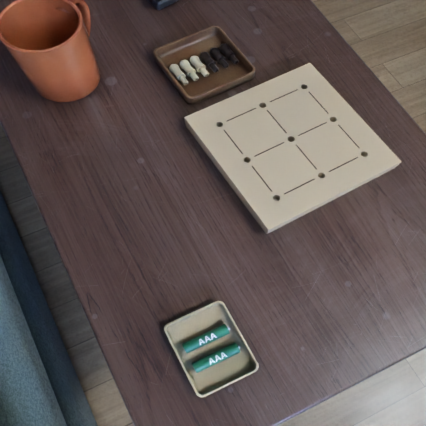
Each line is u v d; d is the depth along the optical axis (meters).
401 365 0.668
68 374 0.592
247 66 0.503
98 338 0.392
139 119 0.482
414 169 0.465
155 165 0.460
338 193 0.432
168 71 0.488
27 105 0.486
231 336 0.393
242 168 0.441
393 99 0.499
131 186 0.450
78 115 0.482
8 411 0.465
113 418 0.632
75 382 0.604
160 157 0.464
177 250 0.425
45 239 0.734
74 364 0.659
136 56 0.516
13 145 0.466
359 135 0.459
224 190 0.451
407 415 0.642
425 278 0.419
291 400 0.375
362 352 0.392
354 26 0.931
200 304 0.405
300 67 0.492
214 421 0.368
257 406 0.373
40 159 0.460
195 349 0.380
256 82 0.505
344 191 0.436
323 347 0.393
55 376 0.569
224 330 0.383
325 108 0.471
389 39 0.919
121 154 0.465
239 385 0.379
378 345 0.394
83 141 0.470
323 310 0.405
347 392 0.652
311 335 0.397
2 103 0.486
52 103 0.488
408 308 0.408
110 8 0.544
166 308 0.403
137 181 0.453
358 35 0.921
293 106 0.471
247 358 0.386
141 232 0.431
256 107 0.470
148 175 0.456
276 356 0.389
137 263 0.419
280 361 0.387
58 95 0.471
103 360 0.662
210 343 0.390
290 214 0.423
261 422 0.368
